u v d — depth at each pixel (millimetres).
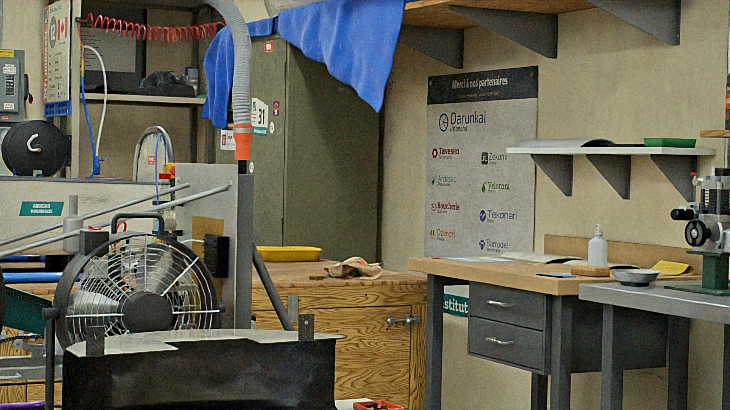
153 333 2415
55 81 7565
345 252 5887
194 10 8158
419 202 5721
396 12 4818
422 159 5699
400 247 5875
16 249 2612
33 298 2807
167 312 2544
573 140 4433
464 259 4499
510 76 5067
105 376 2383
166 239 2609
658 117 4288
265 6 6623
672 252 4181
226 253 2759
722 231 3447
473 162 5306
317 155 5804
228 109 6383
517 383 5023
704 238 3441
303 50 5528
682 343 4047
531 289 3878
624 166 4416
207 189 2882
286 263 5323
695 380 4121
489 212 5192
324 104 5810
